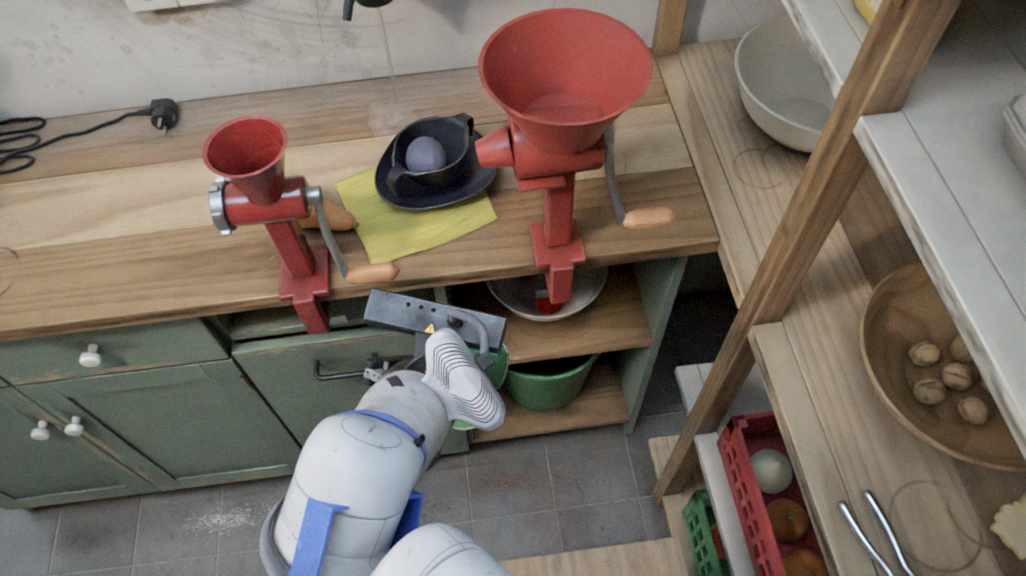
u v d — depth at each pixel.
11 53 1.113
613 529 1.679
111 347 1.123
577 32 0.824
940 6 0.548
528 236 1.050
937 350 0.895
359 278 0.934
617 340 1.396
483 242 1.047
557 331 1.411
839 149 0.682
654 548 0.977
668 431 1.803
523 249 1.038
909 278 0.917
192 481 1.645
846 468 0.852
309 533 0.399
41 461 1.465
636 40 0.785
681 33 1.214
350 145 1.160
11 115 1.212
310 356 1.227
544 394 1.609
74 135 1.191
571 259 1.012
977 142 0.619
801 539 1.187
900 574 0.785
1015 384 0.497
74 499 1.651
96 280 1.034
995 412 0.874
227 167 0.836
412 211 1.080
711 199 1.076
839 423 0.882
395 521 0.426
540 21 0.818
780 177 1.095
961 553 0.795
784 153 1.121
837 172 0.707
